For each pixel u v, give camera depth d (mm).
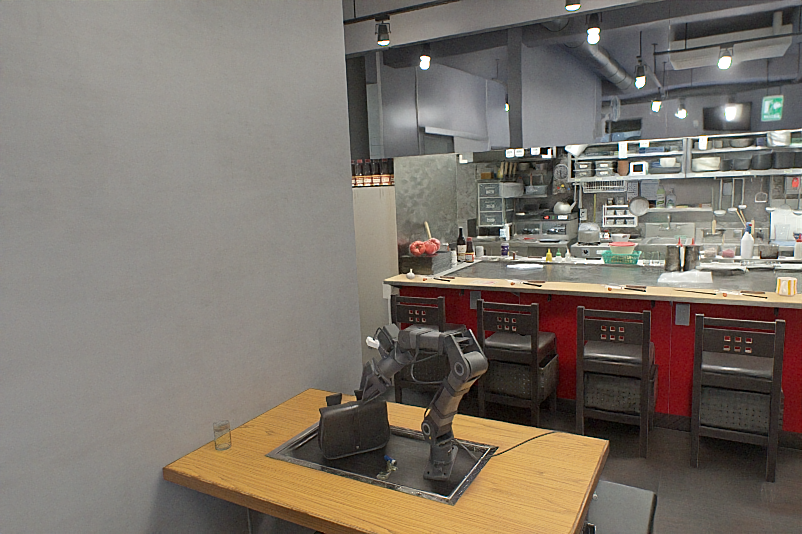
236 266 1922
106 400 1522
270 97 2037
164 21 1636
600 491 1935
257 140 1988
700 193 5545
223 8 1829
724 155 5397
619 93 3123
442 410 1581
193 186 1750
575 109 3249
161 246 1656
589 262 4252
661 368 3279
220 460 1707
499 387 3391
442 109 3647
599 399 3103
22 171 1315
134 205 1574
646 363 2907
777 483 2699
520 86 3381
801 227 5107
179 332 1724
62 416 1419
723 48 2856
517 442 1741
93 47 1453
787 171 4874
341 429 1696
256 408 2035
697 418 2830
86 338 1466
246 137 1940
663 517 2471
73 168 1420
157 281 1649
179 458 1731
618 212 5834
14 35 1289
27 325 1338
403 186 4067
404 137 3812
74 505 1455
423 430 1643
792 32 2711
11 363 1310
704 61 2904
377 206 4048
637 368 2937
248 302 1979
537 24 3277
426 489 1522
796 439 3009
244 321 1965
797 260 3561
